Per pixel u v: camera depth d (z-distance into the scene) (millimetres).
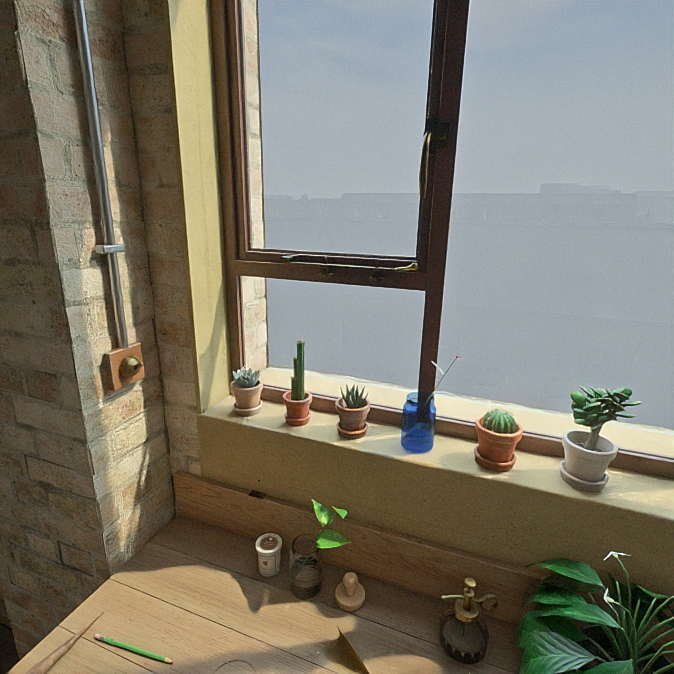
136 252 945
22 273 817
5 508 1069
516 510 808
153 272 991
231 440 1025
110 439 939
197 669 761
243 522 1056
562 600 695
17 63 692
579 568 725
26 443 958
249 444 1007
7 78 709
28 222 778
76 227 805
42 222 766
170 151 889
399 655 791
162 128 881
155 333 1031
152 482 1079
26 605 1154
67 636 815
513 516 813
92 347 864
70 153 778
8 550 1113
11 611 1197
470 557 854
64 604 1082
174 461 1127
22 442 962
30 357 872
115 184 875
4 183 774
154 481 1086
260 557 944
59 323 815
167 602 890
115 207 878
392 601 900
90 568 1003
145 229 963
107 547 962
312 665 771
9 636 1706
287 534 1013
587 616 625
